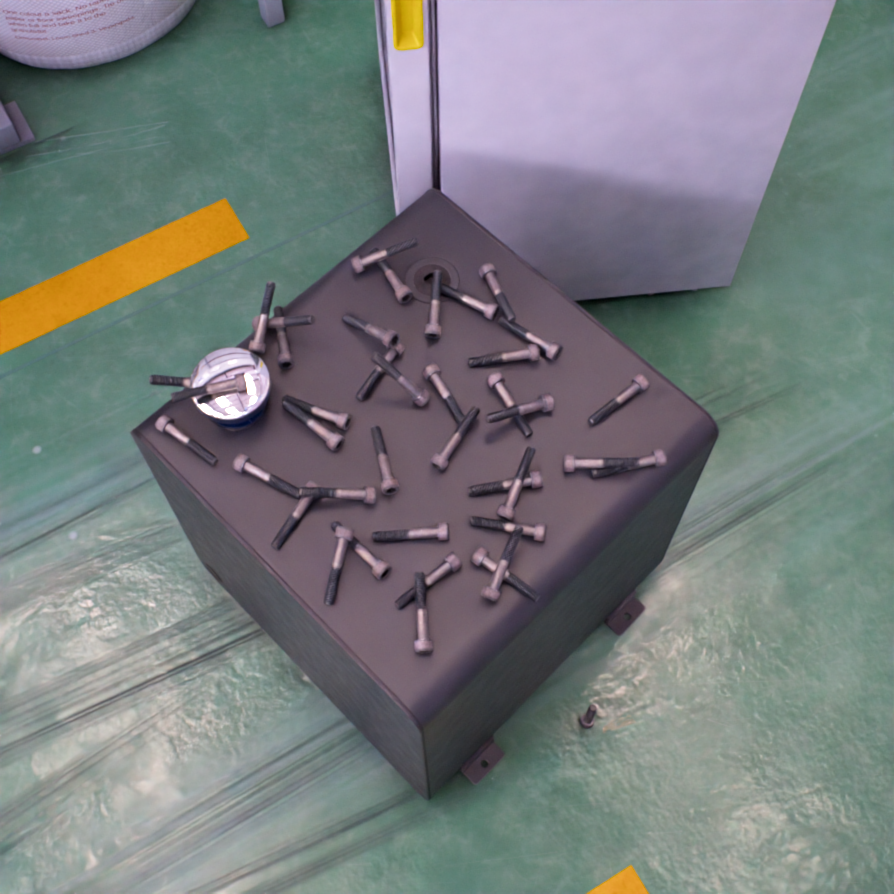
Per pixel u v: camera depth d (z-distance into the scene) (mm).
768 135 1372
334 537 1096
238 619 1472
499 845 1357
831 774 1389
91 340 1643
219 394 1108
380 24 1743
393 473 1123
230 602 1482
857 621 1467
